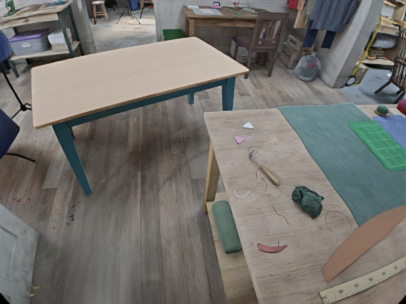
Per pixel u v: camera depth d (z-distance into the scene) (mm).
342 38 2668
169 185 1706
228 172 721
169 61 1597
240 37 2960
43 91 1246
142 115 2309
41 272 1180
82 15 2827
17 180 1631
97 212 1505
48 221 1421
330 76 3004
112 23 4604
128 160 1862
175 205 1587
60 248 1302
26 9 2391
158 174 1775
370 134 909
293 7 2793
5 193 1535
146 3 6076
